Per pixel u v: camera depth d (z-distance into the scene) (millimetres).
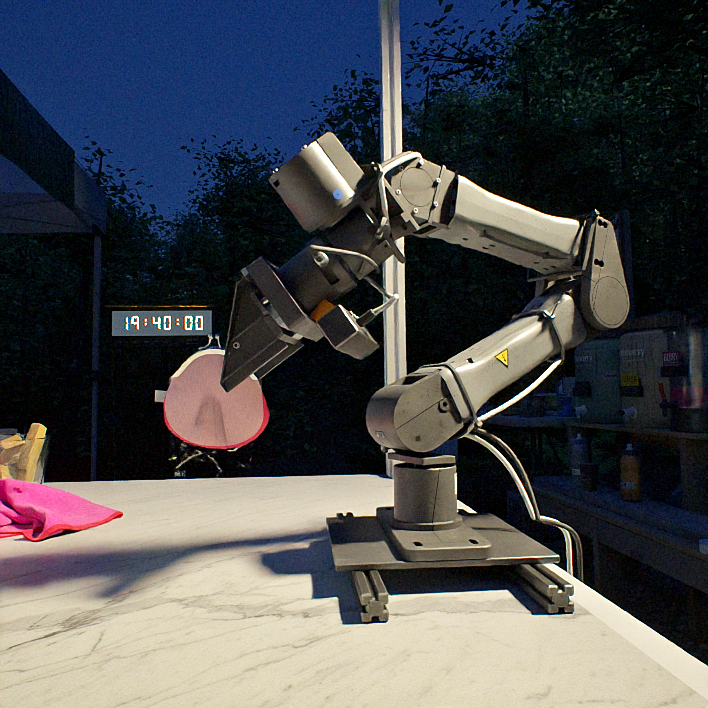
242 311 568
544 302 659
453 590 494
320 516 801
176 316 3494
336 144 539
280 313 527
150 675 350
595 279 648
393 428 546
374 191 551
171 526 752
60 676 350
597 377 2814
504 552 510
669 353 2198
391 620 430
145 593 496
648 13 8395
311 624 424
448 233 616
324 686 334
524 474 594
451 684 334
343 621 429
